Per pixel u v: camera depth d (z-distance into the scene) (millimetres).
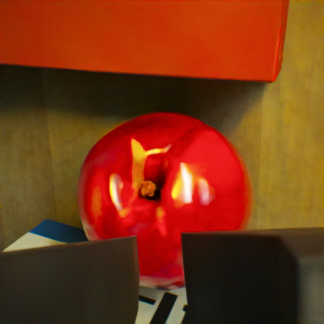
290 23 191
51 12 177
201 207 159
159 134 167
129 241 103
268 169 210
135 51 171
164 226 157
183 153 163
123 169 166
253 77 162
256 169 212
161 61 169
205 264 85
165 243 158
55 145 239
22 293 52
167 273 163
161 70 170
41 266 57
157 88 214
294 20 190
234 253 65
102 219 165
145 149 164
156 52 169
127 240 101
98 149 173
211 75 166
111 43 173
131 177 168
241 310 65
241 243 61
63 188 245
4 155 249
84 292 72
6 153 249
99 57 176
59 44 179
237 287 65
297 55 193
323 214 209
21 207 256
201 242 86
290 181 209
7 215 260
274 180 211
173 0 162
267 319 55
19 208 256
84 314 72
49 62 183
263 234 53
